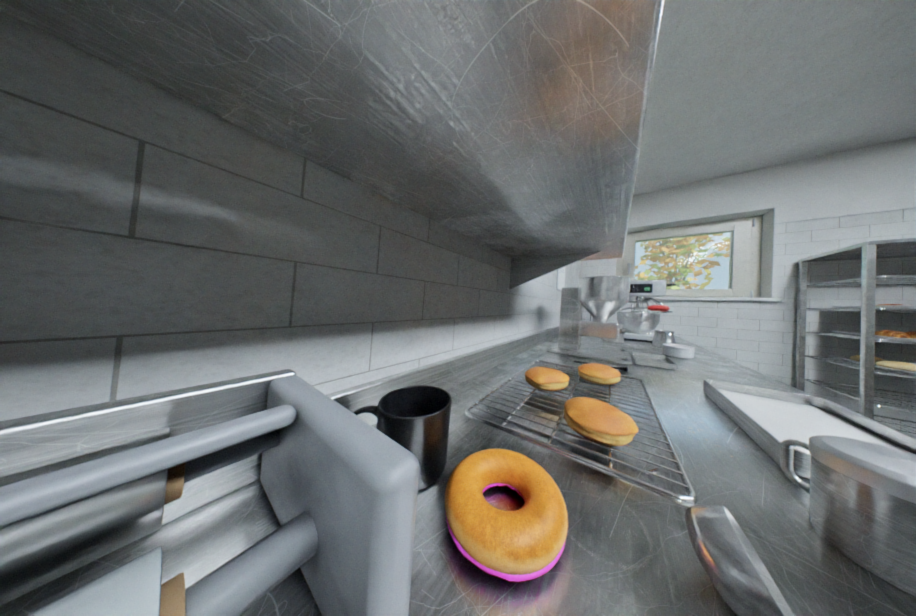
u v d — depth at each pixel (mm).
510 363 661
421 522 175
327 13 118
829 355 1266
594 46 128
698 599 134
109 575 78
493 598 131
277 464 154
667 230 1876
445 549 156
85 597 71
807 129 1175
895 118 1091
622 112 170
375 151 226
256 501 164
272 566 97
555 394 405
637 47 127
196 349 186
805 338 1327
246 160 206
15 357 130
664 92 1006
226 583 88
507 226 427
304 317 249
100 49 140
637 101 160
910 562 141
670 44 824
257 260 215
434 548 157
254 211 212
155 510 102
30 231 131
